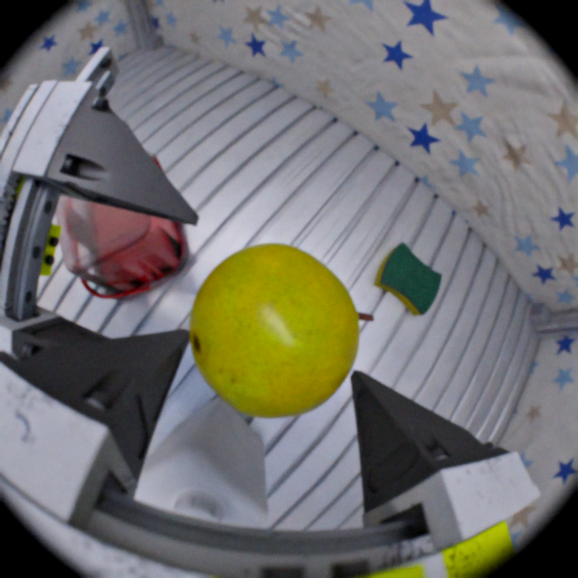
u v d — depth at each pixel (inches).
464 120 9.31
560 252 9.63
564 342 11.29
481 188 11.84
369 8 6.87
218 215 12.90
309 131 14.67
